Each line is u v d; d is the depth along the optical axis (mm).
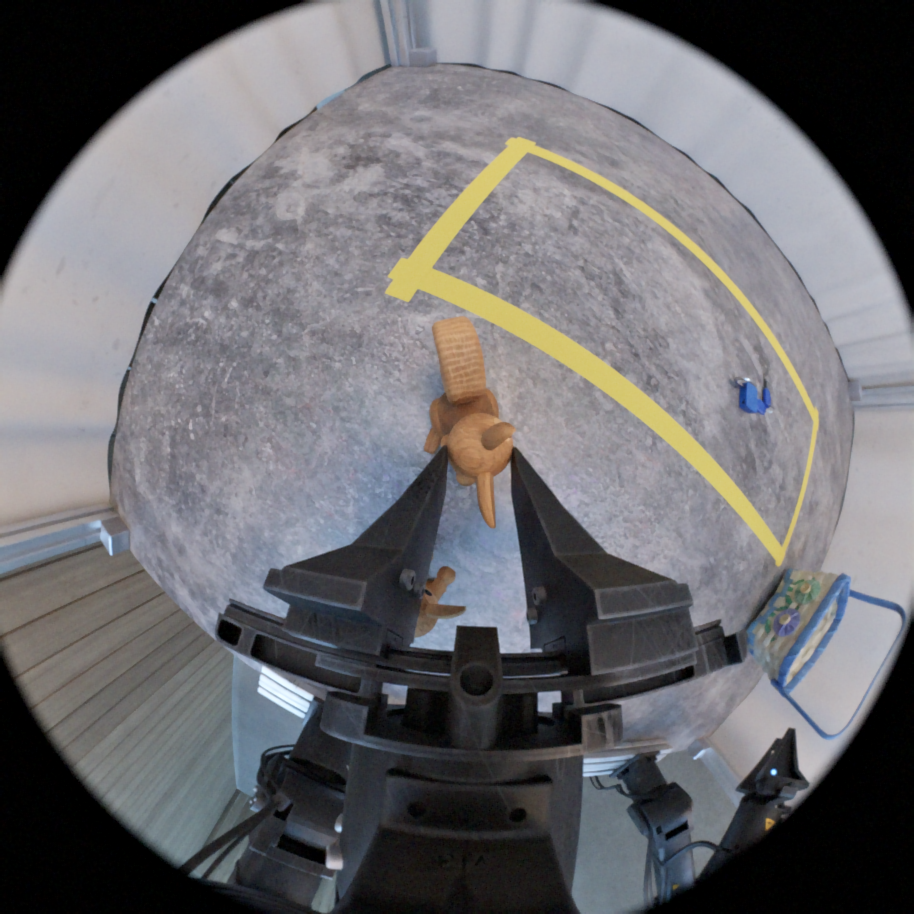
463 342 98
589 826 604
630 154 151
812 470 185
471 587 197
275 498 193
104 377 153
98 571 257
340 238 173
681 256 167
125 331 155
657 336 178
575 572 53
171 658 543
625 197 162
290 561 198
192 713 659
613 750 210
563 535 70
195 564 201
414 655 59
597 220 167
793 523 192
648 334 178
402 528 75
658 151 145
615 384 182
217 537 197
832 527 194
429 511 90
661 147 143
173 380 184
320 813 70
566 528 72
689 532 193
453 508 192
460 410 136
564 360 181
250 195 163
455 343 98
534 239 172
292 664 56
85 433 144
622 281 174
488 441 92
